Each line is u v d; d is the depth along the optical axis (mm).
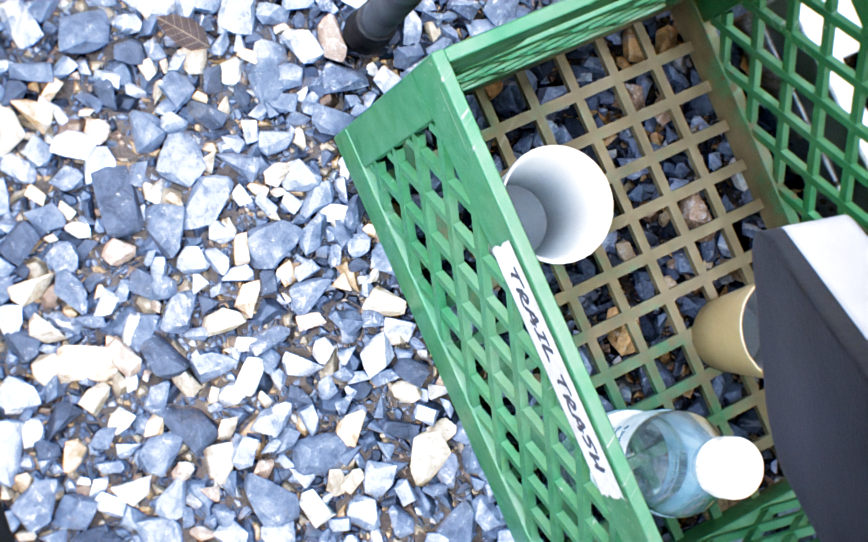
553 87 1029
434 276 907
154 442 936
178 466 936
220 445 944
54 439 922
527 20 768
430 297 936
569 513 989
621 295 1015
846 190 954
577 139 1017
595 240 919
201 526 943
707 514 1034
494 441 954
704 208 1046
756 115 1023
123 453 929
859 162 1000
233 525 941
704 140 1044
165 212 947
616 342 1026
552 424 827
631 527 771
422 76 776
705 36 1028
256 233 964
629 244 1035
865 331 93
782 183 1030
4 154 930
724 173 1045
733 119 1040
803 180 1073
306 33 979
